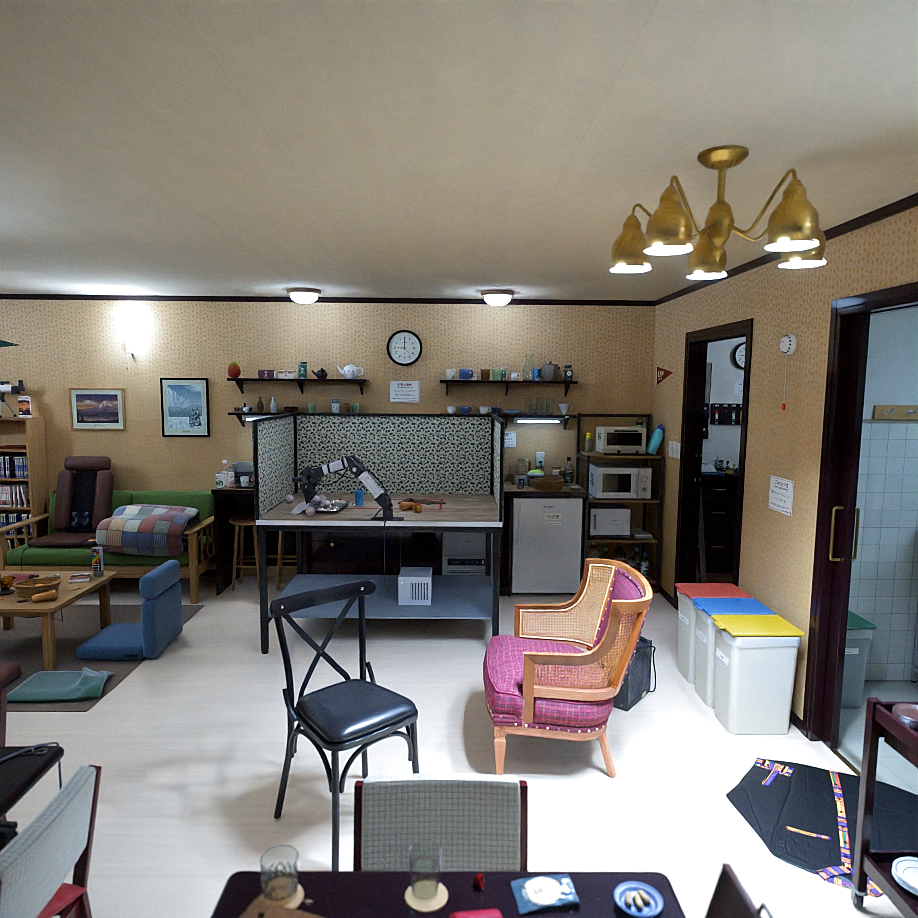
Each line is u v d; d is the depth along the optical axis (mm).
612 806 2747
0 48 1496
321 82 1650
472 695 3720
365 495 5120
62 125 1941
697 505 5071
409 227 3160
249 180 2451
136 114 1857
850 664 3567
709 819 2669
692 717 3494
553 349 5799
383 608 4441
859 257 2913
